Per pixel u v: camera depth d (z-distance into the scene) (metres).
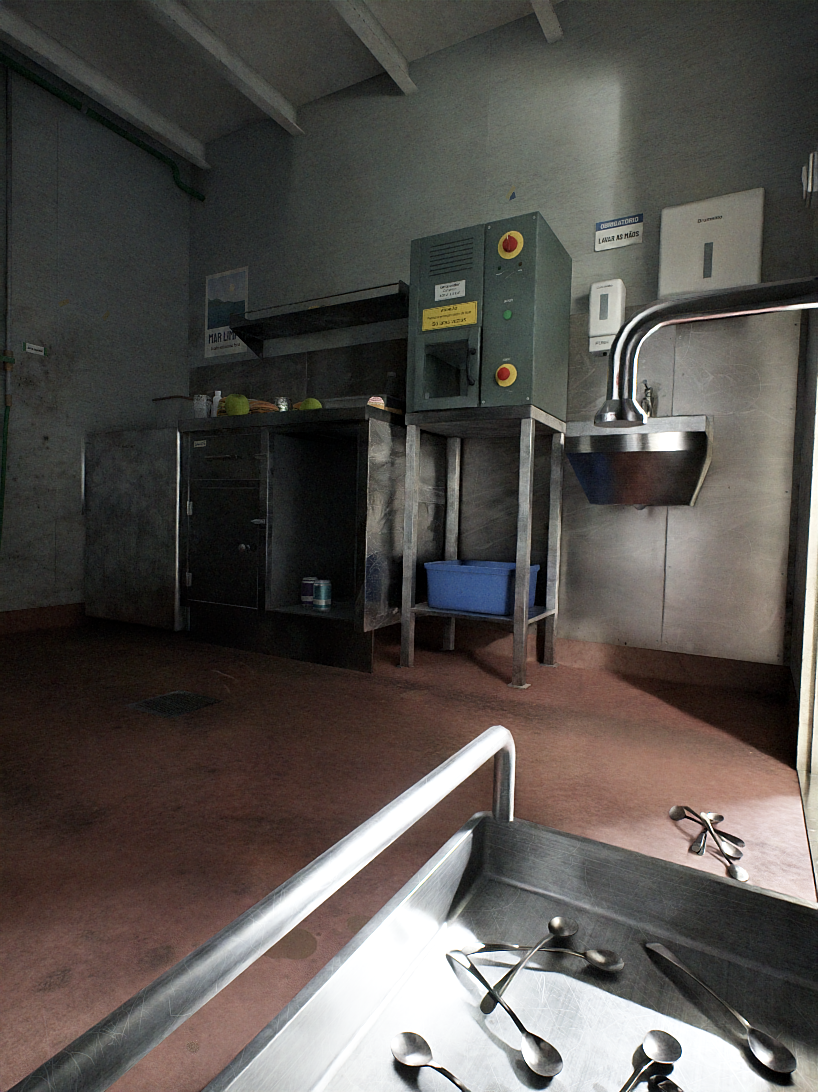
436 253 2.064
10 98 2.410
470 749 0.599
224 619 2.418
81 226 2.728
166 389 3.154
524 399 1.920
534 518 2.323
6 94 2.405
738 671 1.992
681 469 1.807
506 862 0.687
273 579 2.272
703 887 0.587
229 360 3.109
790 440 1.907
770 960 0.560
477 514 2.439
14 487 2.530
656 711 1.748
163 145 3.074
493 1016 0.500
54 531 2.683
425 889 0.572
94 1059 0.254
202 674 2.005
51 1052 0.601
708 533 2.027
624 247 2.145
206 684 1.891
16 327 2.511
